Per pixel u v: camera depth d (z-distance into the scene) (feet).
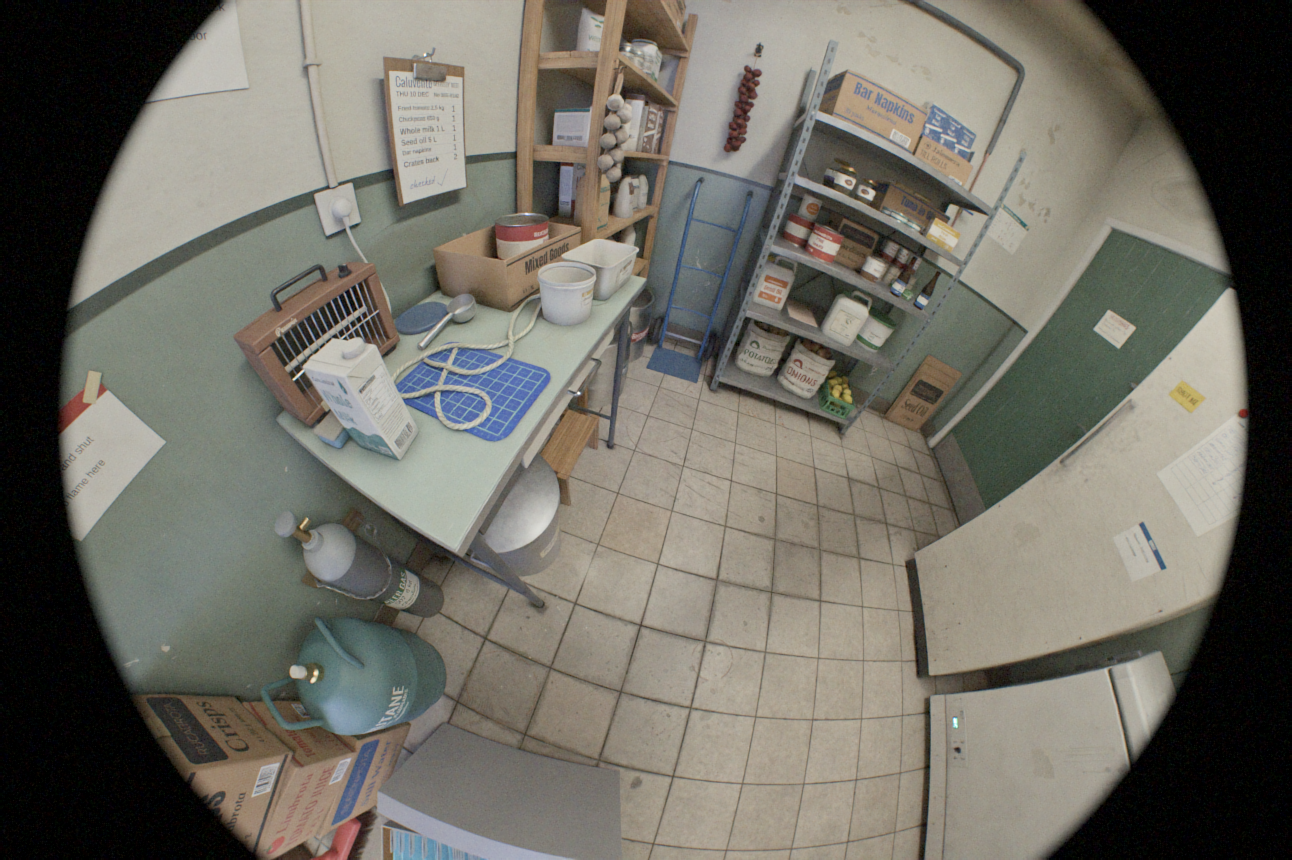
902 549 4.235
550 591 3.216
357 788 0.862
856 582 3.774
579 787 1.570
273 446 1.128
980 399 4.967
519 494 2.594
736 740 2.268
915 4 1.417
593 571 3.491
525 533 2.404
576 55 1.714
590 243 2.606
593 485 4.326
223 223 0.525
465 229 2.332
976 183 2.940
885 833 1.211
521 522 2.447
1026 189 2.489
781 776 1.943
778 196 4.533
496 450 1.350
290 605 1.204
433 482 1.166
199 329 0.568
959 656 2.197
